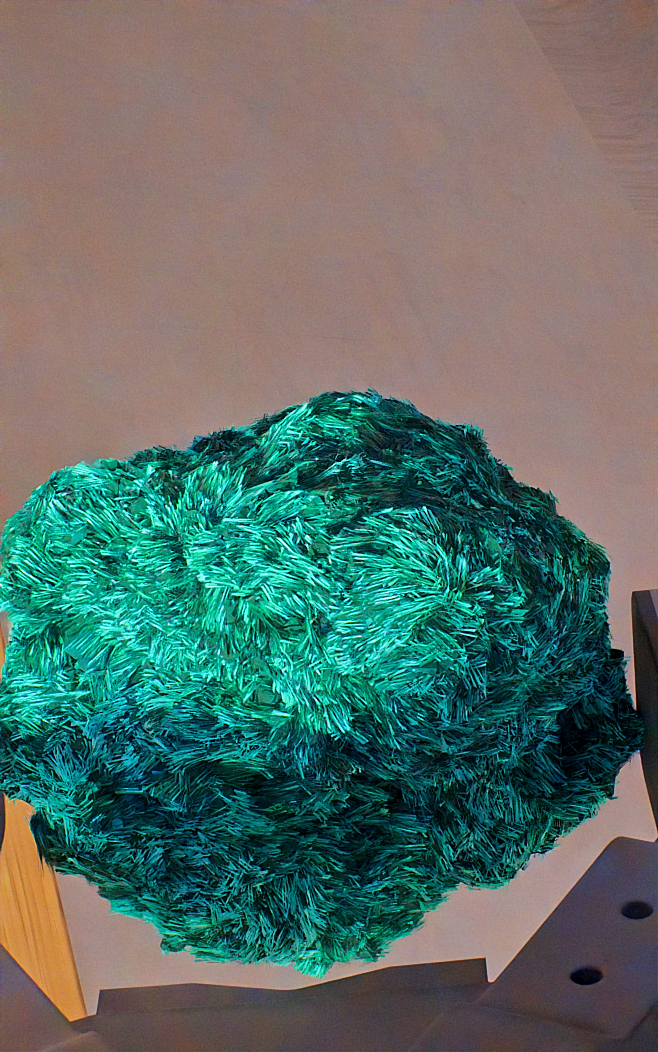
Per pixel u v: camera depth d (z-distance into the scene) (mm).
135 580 207
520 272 901
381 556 185
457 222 913
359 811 223
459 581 186
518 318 875
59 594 214
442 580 184
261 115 923
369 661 183
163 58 932
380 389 809
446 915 634
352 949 234
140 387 763
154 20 954
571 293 903
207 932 224
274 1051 162
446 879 228
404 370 823
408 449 207
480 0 1076
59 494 215
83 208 831
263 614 192
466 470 205
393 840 225
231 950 224
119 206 839
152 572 205
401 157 936
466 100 994
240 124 913
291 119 929
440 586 184
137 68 919
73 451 727
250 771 217
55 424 734
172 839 221
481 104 996
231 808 216
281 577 187
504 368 846
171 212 848
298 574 187
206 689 209
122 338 780
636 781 702
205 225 849
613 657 230
